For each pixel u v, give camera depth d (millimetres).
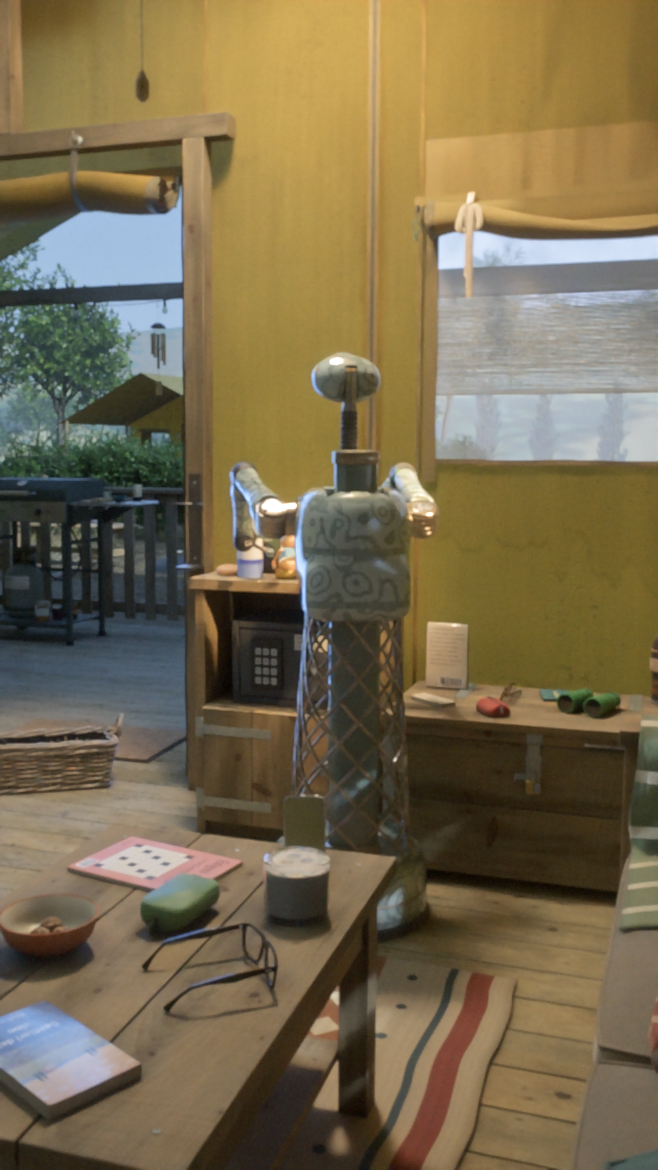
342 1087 1904
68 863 1878
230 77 3540
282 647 3244
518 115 3268
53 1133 1132
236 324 3625
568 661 3395
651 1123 1206
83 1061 1236
